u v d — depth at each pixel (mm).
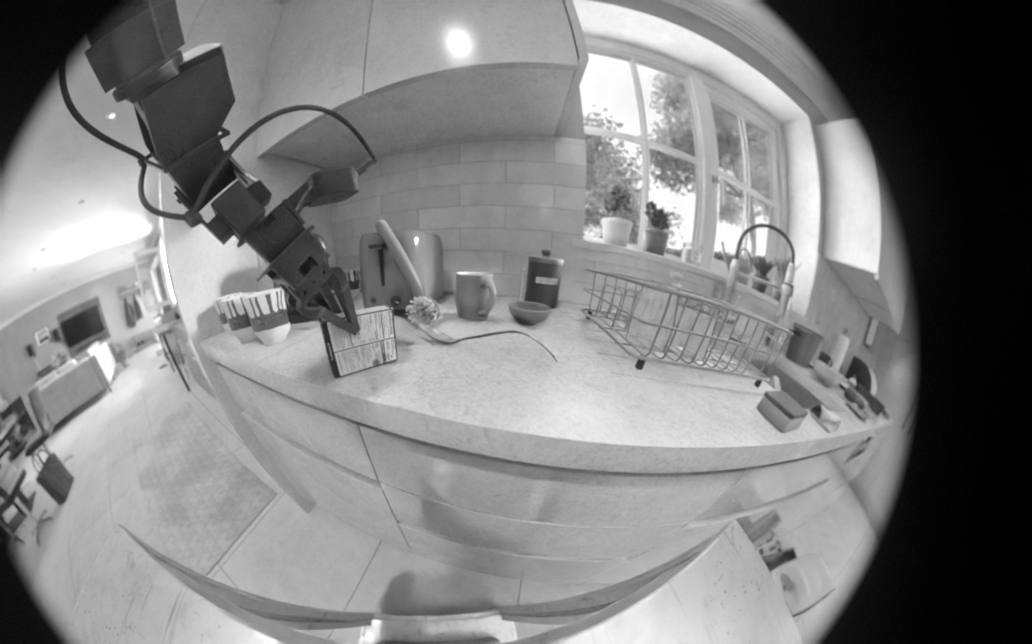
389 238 376
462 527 332
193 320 348
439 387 224
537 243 586
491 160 507
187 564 315
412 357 287
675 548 214
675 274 406
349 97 255
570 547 280
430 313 368
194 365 1152
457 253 678
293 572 505
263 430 470
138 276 1540
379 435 261
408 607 463
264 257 140
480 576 570
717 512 144
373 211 689
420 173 584
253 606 93
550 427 165
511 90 255
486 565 447
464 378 239
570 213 511
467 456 226
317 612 183
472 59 177
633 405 178
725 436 107
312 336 369
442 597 501
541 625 362
